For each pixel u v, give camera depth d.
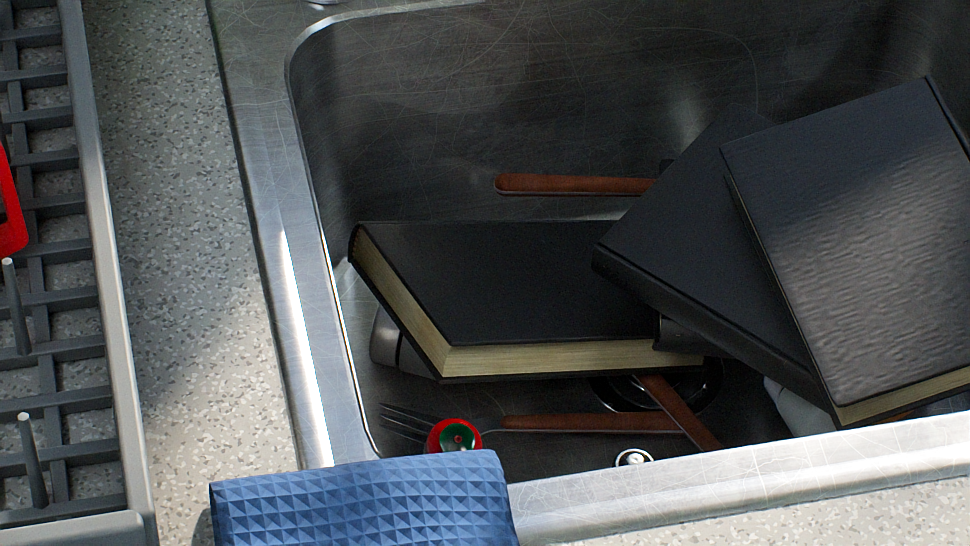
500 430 1.420
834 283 1.287
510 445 1.428
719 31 1.463
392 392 1.453
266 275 1.247
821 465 1.173
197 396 1.195
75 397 1.177
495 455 1.162
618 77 1.473
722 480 1.165
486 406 1.448
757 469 1.170
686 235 1.363
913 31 1.480
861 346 1.261
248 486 1.127
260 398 1.195
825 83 1.517
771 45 1.482
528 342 1.351
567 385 1.461
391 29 1.404
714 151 1.395
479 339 1.334
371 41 1.407
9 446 1.170
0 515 1.128
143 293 1.240
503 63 1.443
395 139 1.470
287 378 1.200
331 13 1.388
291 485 1.129
